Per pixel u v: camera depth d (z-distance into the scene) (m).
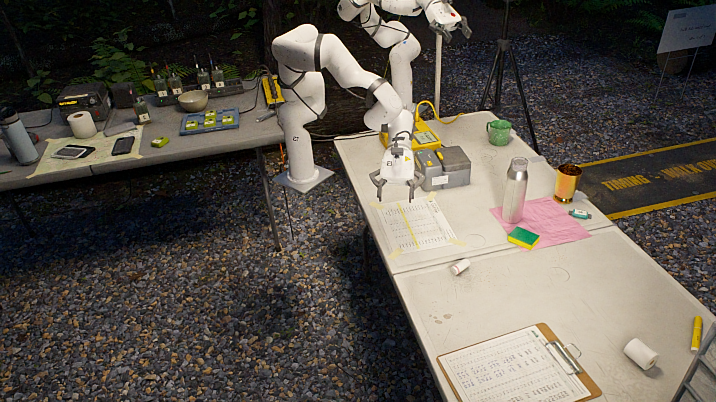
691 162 3.184
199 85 2.675
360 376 2.082
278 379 2.094
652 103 3.878
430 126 2.252
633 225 2.740
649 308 1.335
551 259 1.510
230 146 2.256
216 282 2.580
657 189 2.976
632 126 3.630
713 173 3.072
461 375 1.200
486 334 1.301
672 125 3.600
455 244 1.594
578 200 1.737
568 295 1.391
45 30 5.160
